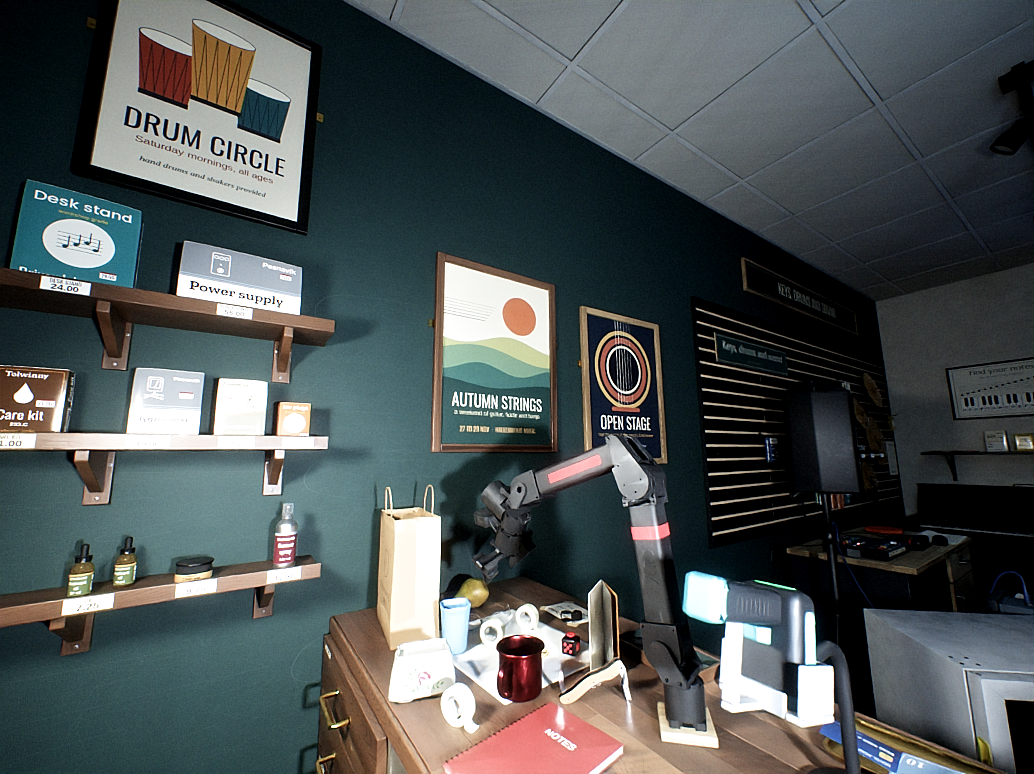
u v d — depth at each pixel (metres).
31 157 0.923
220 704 0.986
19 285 0.767
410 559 0.986
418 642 0.789
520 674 0.726
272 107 1.212
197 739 0.956
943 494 3.664
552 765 0.560
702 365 2.290
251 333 1.070
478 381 1.485
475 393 1.472
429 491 1.342
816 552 2.409
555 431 1.640
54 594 0.816
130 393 0.966
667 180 2.323
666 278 2.235
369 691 0.789
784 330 2.930
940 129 1.989
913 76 1.705
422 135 1.495
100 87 0.989
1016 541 3.097
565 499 1.653
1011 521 3.299
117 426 0.947
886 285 3.848
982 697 0.948
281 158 1.208
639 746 0.611
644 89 1.748
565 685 0.776
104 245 0.874
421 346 1.390
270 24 1.227
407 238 1.411
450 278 1.474
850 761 0.504
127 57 1.035
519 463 1.551
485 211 1.611
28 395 0.792
